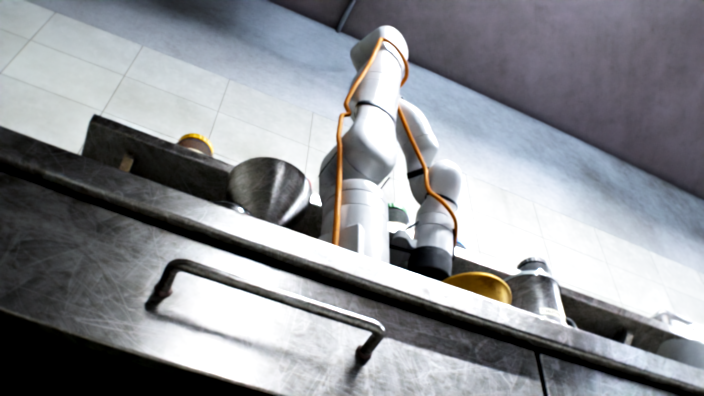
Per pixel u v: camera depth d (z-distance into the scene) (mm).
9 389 580
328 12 2679
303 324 610
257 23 2464
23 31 1810
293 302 565
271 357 566
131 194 609
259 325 586
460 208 2145
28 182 582
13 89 1620
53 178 588
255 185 1113
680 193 3175
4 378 568
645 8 2607
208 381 531
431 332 677
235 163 1806
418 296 685
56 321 496
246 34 2364
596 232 2453
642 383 779
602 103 2918
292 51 2421
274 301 564
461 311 698
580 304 1551
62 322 498
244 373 541
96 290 534
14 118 1550
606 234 2478
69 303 513
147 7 2203
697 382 797
